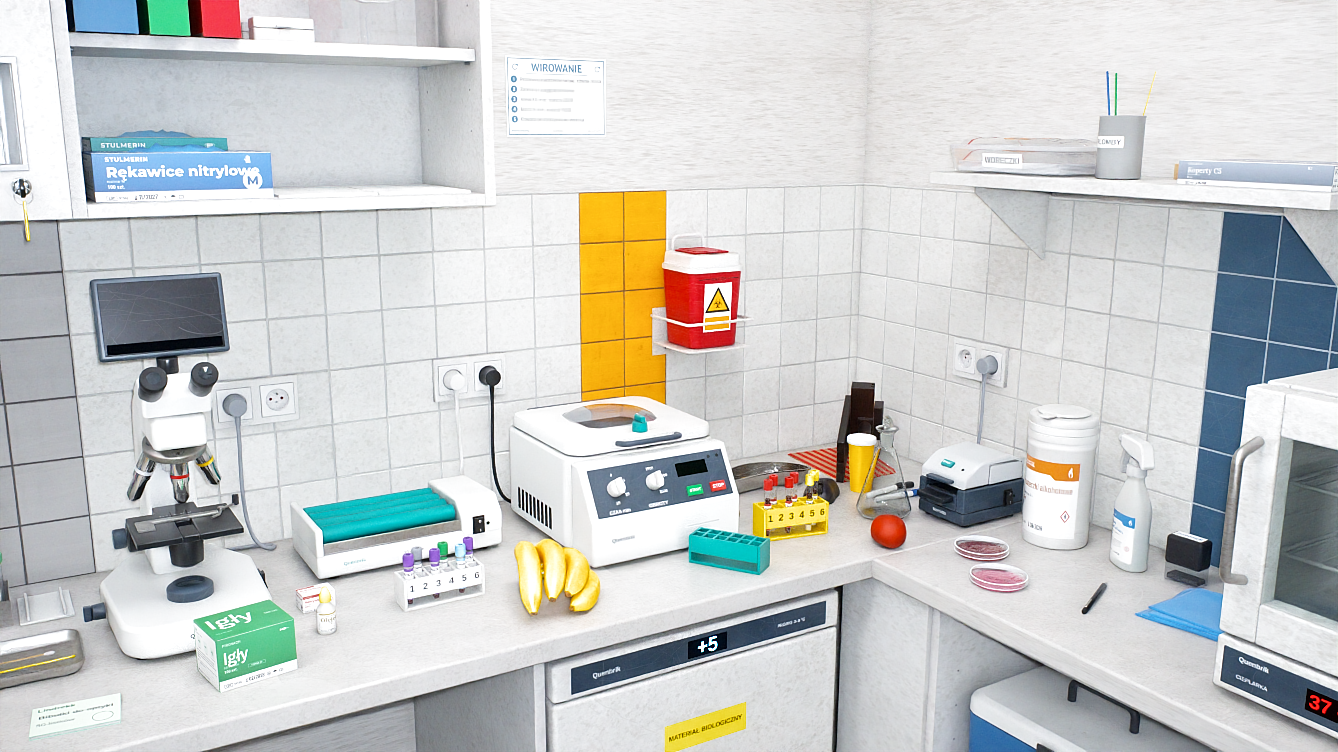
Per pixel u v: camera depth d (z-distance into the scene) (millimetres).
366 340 2064
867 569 1984
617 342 2342
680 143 2343
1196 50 1887
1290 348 1798
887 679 2018
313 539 1849
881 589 2006
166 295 1615
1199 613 1744
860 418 2517
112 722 1421
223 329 1654
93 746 1371
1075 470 1994
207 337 1641
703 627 1850
